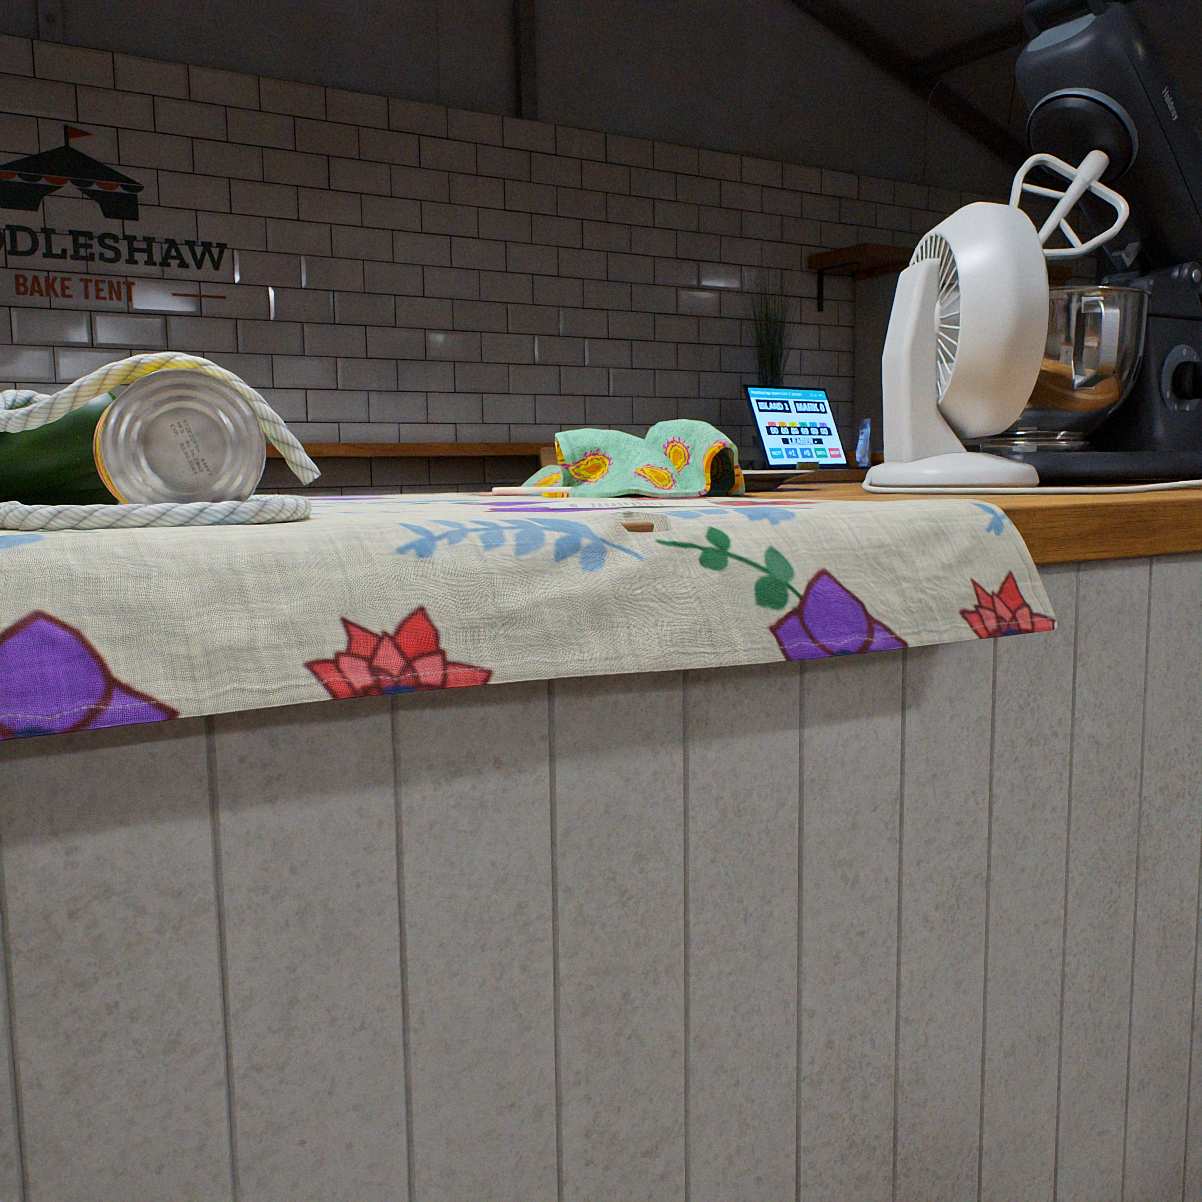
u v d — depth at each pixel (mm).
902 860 700
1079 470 1199
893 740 686
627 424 4179
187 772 470
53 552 420
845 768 667
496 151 3801
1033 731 754
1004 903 756
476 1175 562
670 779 601
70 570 416
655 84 4299
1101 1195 848
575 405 4052
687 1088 629
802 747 649
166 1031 476
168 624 419
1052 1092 804
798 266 4521
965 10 4486
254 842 488
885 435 1050
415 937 532
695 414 4328
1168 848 850
